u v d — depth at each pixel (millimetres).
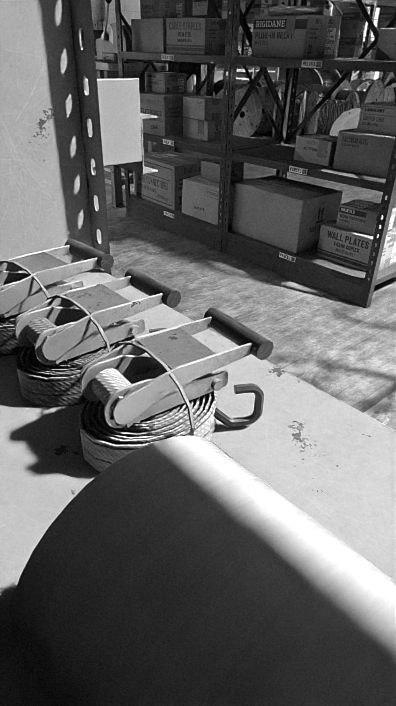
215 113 2723
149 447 180
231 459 192
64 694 145
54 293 448
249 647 123
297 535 152
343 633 124
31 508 287
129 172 3531
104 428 311
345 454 332
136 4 8294
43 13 465
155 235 2994
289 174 4594
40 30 469
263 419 361
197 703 120
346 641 122
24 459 320
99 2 7899
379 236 2038
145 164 3117
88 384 316
